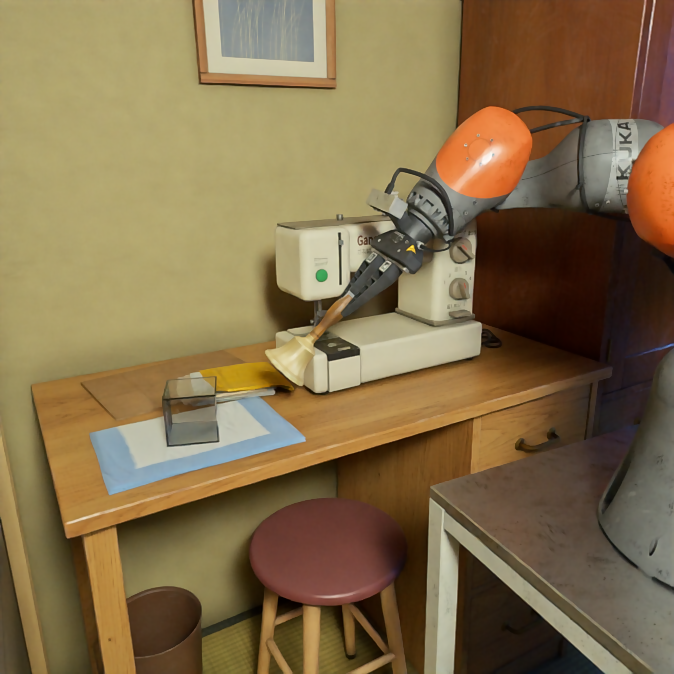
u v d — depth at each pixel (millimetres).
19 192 1068
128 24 1087
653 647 503
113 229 1161
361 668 1127
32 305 1124
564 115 1215
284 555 1096
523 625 1290
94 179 1122
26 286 1111
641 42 1062
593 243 1204
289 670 1162
